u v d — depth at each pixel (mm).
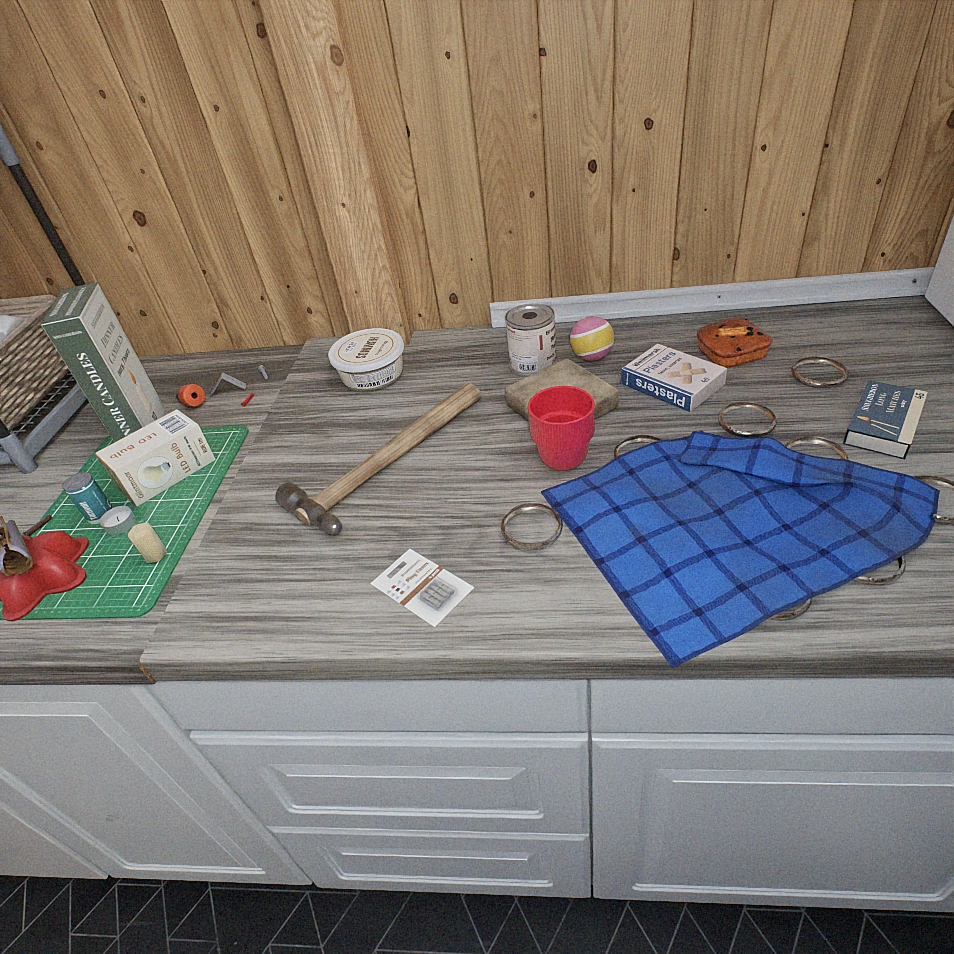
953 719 692
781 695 683
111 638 720
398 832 1024
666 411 889
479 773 865
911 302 1022
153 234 1067
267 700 764
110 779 955
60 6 864
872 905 1092
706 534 700
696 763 797
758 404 859
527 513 773
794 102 881
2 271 1130
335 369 1082
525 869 1091
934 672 599
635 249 1030
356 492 840
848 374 902
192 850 1141
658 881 1086
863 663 597
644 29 839
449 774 872
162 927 1306
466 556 734
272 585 736
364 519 800
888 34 825
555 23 841
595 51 858
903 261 1014
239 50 884
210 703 778
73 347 853
